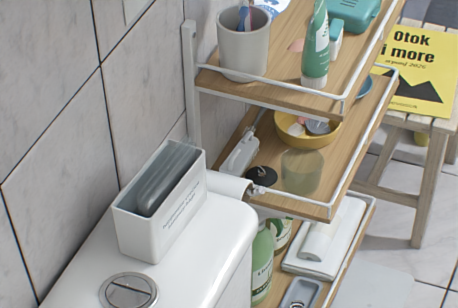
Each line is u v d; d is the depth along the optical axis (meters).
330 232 1.809
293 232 1.866
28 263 1.022
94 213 1.152
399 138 2.121
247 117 1.564
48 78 0.930
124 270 1.090
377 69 1.873
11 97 0.874
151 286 1.070
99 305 1.056
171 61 1.227
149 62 1.159
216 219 1.143
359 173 2.237
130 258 1.102
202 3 1.261
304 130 1.522
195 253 1.107
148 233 1.044
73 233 1.111
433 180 1.902
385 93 1.559
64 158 1.024
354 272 2.006
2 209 0.927
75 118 1.017
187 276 1.084
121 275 1.081
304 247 1.782
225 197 1.169
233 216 1.146
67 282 1.079
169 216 1.067
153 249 1.068
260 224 1.595
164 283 1.077
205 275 1.085
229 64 1.253
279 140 1.527
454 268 2.040
